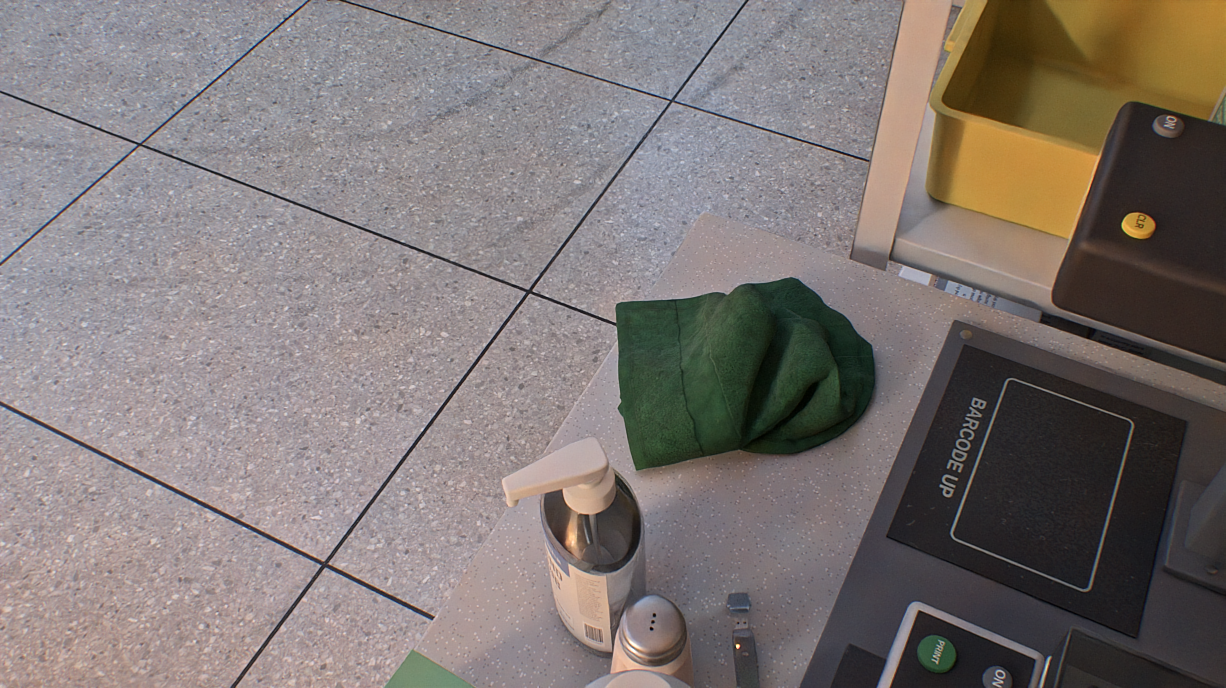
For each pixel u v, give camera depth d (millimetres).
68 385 2057
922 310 947
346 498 1892
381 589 1783
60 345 2119
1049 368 898
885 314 945
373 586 1787
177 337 2126
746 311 865
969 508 815
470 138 2481
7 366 2088
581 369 2060
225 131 2511
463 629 770
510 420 1989
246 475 1925
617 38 2708
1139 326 605
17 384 2060
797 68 2621
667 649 645
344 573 1802
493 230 2295
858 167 2398
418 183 2390
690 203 2336
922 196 1036
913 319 941
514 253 2252
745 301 870
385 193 2372
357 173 2414
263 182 2401
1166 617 760
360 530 1852
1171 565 776
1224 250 578
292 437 1974
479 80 2613
